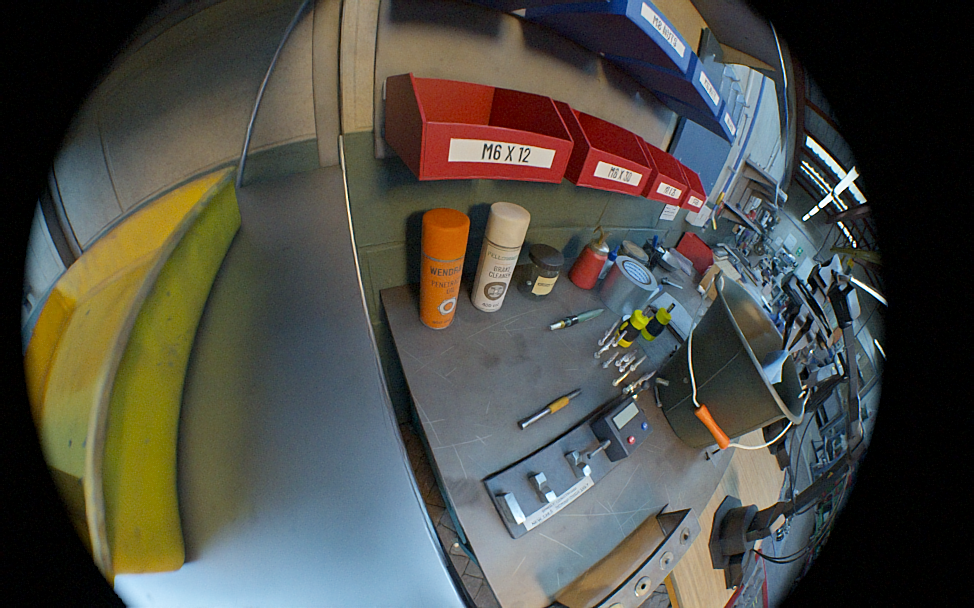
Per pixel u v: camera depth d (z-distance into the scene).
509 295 0.530
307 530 0.060
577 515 0.265
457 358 0.417
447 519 0.911
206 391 0.082
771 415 0.157
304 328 0.114
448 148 0.164
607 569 0.204
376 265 0.453
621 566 0.203
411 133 0.169
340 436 0.085
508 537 0.247
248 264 0.140
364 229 0.388
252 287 0.127
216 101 0.139
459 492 0.284
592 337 0.481
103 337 0.069
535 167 0.202
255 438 0.076
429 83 0.228
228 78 0.127
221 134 0.176
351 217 0.294
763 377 0.158
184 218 0.082
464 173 0.186
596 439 0.328
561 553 0.229
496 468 0.309
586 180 0.232
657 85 0.228
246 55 0.117
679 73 0.140
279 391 0.091
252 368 0.095
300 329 0.113
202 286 0.106
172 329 0.074
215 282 0.126
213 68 0.103
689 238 0.827
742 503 0.262
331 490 0.071
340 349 0.109
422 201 0.391
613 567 0.205
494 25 0.185
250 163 0.228
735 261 1.168
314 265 0.144
